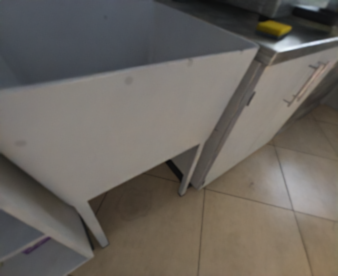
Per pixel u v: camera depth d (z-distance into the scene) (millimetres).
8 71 483
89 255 674
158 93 303
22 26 485
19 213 295
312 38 544
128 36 675
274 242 946
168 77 290
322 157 1475
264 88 533
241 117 585
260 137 1038
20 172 354
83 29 574
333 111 2064
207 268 825
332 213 1116
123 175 447
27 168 259
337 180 1317
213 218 995
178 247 870
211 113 495
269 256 895
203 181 906
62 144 258
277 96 675
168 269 803
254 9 610
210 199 1075
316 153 1500
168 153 518
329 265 900
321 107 2095
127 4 605
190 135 519
